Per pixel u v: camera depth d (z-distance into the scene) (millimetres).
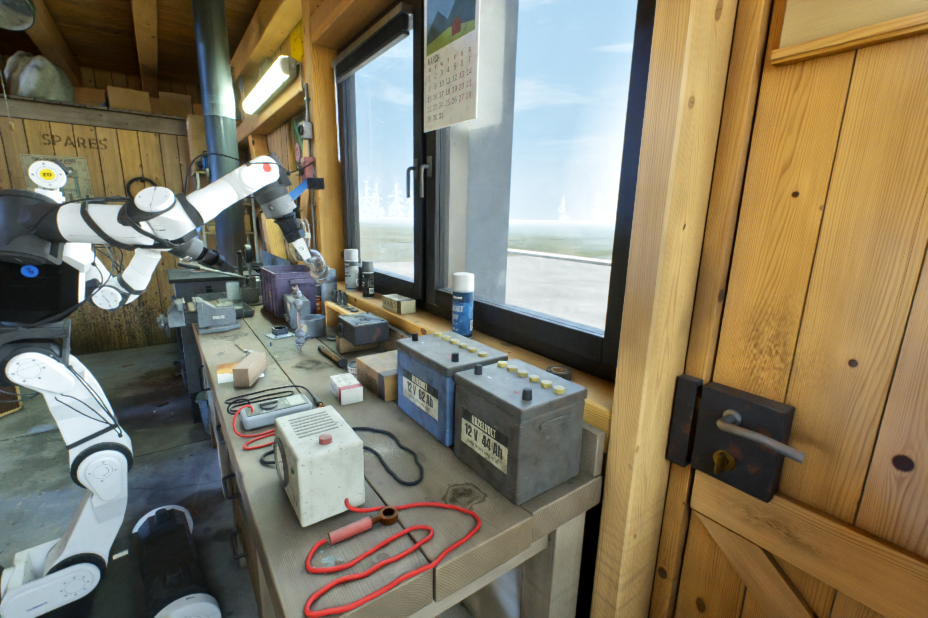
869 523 640
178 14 3447
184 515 1657
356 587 582
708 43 664
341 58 1880
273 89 2466
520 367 909
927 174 554
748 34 680
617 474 827
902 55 560
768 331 721
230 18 3499
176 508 1689
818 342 667
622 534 833
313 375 1334
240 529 1428
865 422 631
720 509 801
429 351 1001
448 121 1320
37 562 1297
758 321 732
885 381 608
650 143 700
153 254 1387
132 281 1368
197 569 1402
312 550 632
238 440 947
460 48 1232
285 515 717
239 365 1235
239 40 3946
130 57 4460
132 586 1354
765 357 729
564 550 864
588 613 1124
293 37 2662
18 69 3468
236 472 886
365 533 681
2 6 2460
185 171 4147
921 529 595
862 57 591
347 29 1842
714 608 852
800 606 711
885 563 615
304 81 2159
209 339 1678
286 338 1716
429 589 621
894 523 617
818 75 632
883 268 597
